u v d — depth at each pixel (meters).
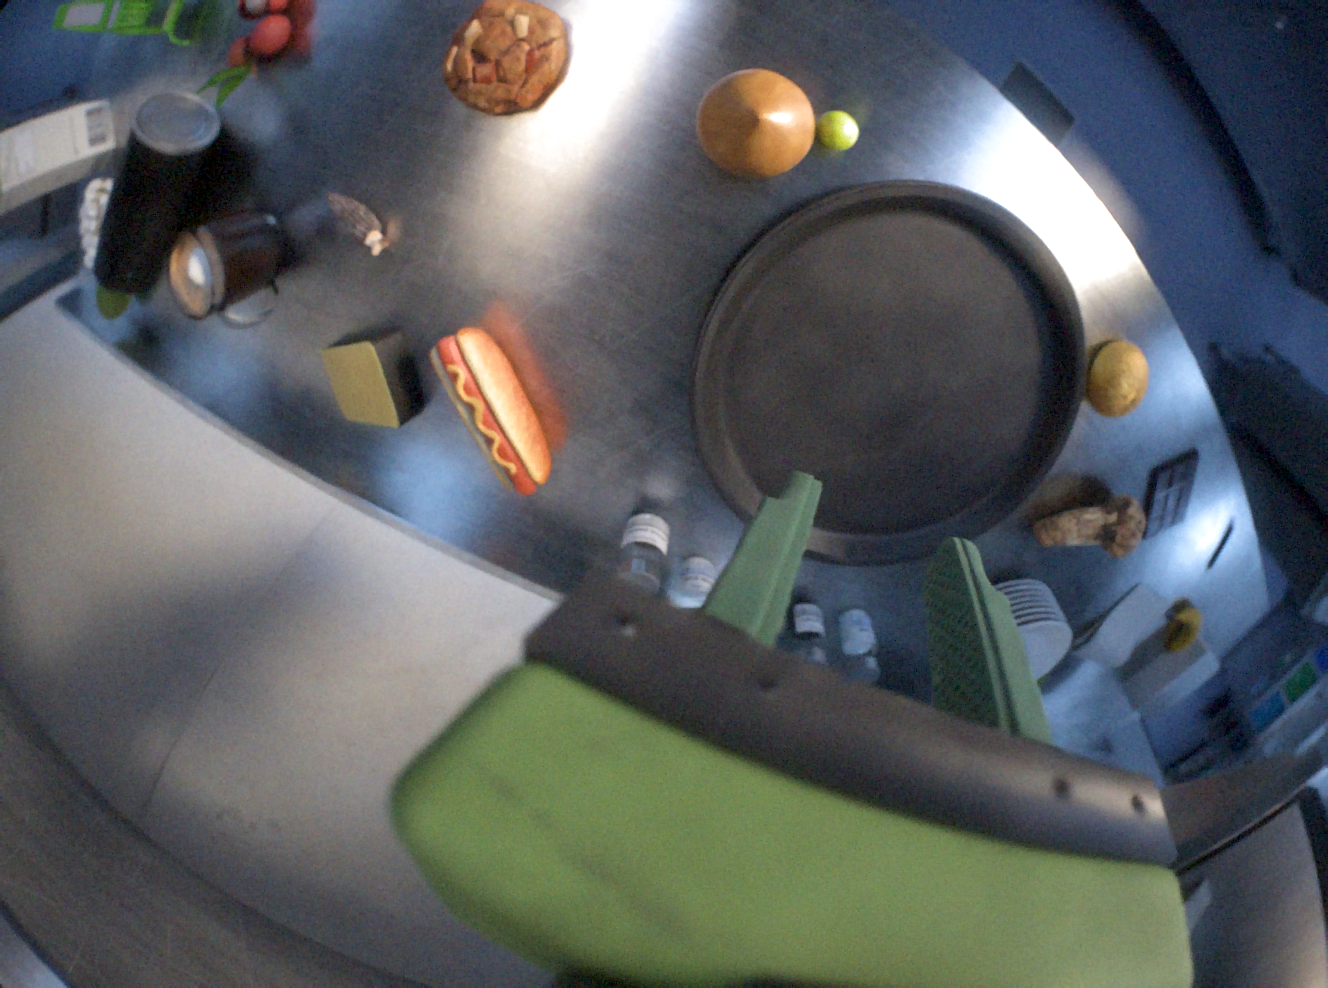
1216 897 0.177
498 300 0.340
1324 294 0.451
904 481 0.414
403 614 0.372
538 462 0.389
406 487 0.442
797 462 0.411
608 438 0.414
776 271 0.314
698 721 0.051
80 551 0.187
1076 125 0.724
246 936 0.094
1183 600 0.508
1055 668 0.614
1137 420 0.344
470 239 0.309
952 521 0.434
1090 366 0.323
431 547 0.433
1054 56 0.618
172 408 0.333
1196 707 2.895
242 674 0.251
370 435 0.427
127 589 0.212
